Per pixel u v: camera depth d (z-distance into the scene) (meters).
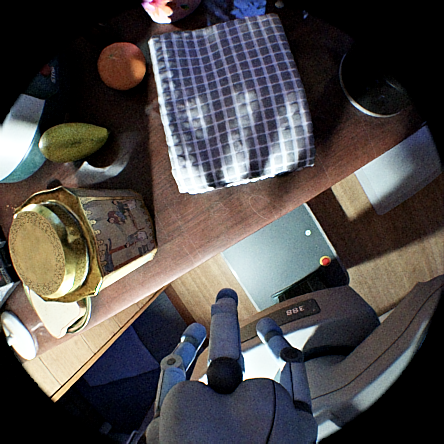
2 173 0.252
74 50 0.278
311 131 0.179
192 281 1.303
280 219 0.902
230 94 0.188
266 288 0.962
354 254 1.098
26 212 0.169
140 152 0.284
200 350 1.370
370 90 0.184
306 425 0.098
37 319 0.383
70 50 0.280
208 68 0.193
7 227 0.361
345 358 0.211
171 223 0.291
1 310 0.416
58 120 0.268
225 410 0.096
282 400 0.098
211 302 1.301
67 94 0.266
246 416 0.092
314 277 0.893
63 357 0.579
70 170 0.310
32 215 0.168
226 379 0.109
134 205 0.270
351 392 0.171
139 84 0.269
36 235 0.171
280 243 0.918
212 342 0.134
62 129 0.241
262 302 0.976
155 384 1.502
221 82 0.189
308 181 0.250
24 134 0.232
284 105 0.179
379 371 0.161
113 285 0.327
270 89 0.180
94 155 0.298
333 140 0.237
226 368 0.113
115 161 0.293
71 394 1.628
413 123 0.212
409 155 0.952
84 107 0.289
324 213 1.097
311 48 0.223
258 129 0.187
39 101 0.228
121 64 0.221
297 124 0.180
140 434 1.113
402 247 1.039
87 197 0.193
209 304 1.306
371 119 0.224
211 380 0.112
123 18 0.256
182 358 0.187
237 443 0.083
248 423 0.089
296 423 0.092
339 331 0.238
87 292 0.198
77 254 0.175
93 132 0.260
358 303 0.248
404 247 1.037
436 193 0.953
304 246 0.901
